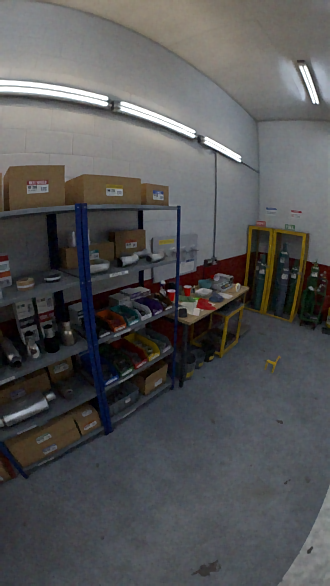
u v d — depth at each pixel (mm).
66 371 1785
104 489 1303
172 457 1629
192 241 2897
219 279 3153
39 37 812
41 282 1335
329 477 1099
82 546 795
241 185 3654
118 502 1201
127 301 2086
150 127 1966
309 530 709
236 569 589
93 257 1773
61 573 533
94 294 2043
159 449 1715
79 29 973
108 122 1632
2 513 867
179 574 617
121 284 2248
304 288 4156
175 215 2575
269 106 2915
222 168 3088
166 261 1886
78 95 1303
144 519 1069
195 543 856
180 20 1105
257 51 1446
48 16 700
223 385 2515
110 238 1967
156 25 1212
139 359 2063
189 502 1201
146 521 1052
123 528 986
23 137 1195
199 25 1163
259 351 3149
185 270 2930
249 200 4021
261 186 4237
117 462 1569
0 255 1220
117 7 866
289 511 942
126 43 1350
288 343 3292
